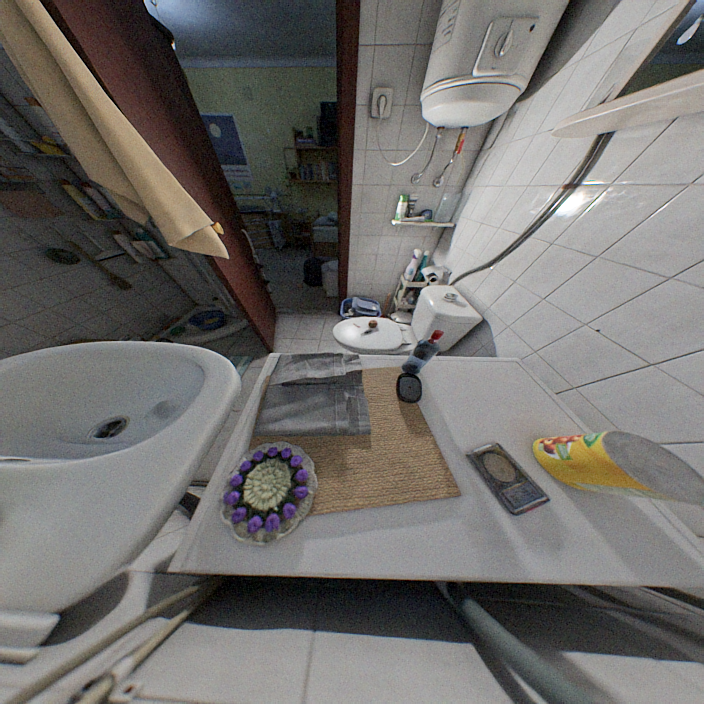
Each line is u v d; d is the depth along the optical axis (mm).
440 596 220
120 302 1274
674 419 316
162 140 588
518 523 217
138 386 413
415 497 232
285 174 2890
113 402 394
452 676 138
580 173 468
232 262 983
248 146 2846
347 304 1620
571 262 481
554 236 526
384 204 1082
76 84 385
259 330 1228
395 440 284
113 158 482
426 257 1298
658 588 226
